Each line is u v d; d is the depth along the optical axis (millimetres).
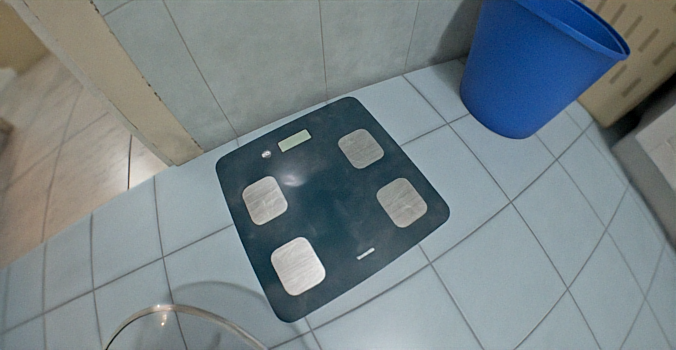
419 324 286
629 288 273
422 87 510
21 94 627
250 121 421
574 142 450
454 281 314
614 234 333
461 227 355
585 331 251
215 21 246
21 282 239
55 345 201
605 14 339
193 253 325
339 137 406
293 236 322
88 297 261
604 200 373
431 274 320
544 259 322
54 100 552
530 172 406
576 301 280
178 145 365
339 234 325
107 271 291
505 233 348
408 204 348
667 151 271
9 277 236
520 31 266
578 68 241
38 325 208
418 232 327
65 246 300
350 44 390
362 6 334
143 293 284
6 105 596
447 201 377
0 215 305
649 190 356
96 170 394
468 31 499
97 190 369
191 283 302
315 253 312
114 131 451
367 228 330
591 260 312
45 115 510
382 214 340
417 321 288
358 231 328
